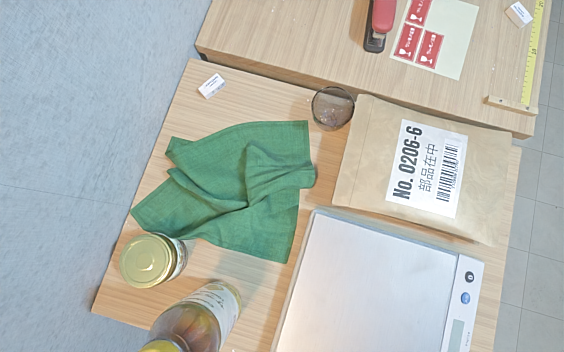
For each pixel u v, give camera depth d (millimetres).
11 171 266
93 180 374
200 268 453
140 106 428
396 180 416
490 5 547
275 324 439
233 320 362
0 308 294
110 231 441
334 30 534
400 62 523
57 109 294
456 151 425
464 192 414
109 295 444
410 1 546
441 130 431
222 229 420
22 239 296
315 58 523
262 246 458
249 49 525
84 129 336
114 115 379
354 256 420
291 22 536
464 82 517
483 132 435
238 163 484
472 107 508
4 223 273
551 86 1414
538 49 531
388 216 455
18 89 252
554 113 1388
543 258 1261
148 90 436
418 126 432
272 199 473
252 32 531
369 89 513
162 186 475
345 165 424
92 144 355
